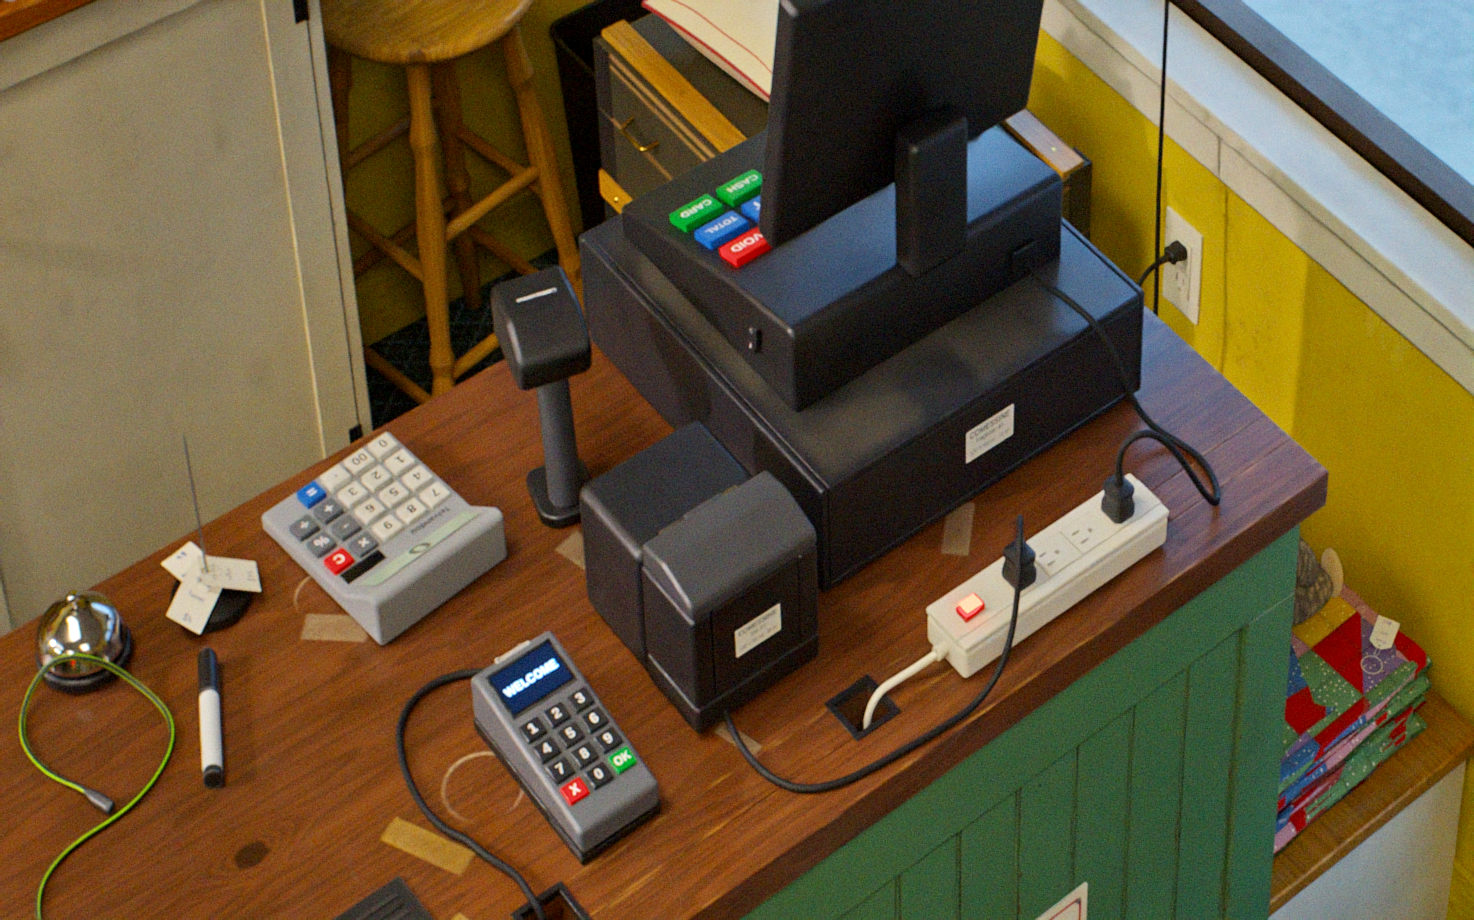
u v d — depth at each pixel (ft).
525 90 13.715
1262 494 9.675
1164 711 9.792
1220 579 9.663
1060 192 9.705
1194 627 9.672
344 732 8.760
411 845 8.490
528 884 8.421
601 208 14.980
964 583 9.149
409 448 9.584
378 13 13.139
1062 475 9.680
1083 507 9.405
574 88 14.697
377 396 14.711
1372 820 11.833
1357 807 11.870
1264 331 12.499
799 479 9.109
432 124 13.310
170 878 8.360
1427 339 11.608
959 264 9.498
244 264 12.661
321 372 13.165
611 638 9.076
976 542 9.449
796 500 9.171
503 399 9.765
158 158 12.141
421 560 9.027
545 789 8.498
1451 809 12.409
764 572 8.706
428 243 13.480
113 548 12.794
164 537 12.962
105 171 11.991
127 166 12.054
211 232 12.474
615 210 13.147
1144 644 9.507
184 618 8.939
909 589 9.291
